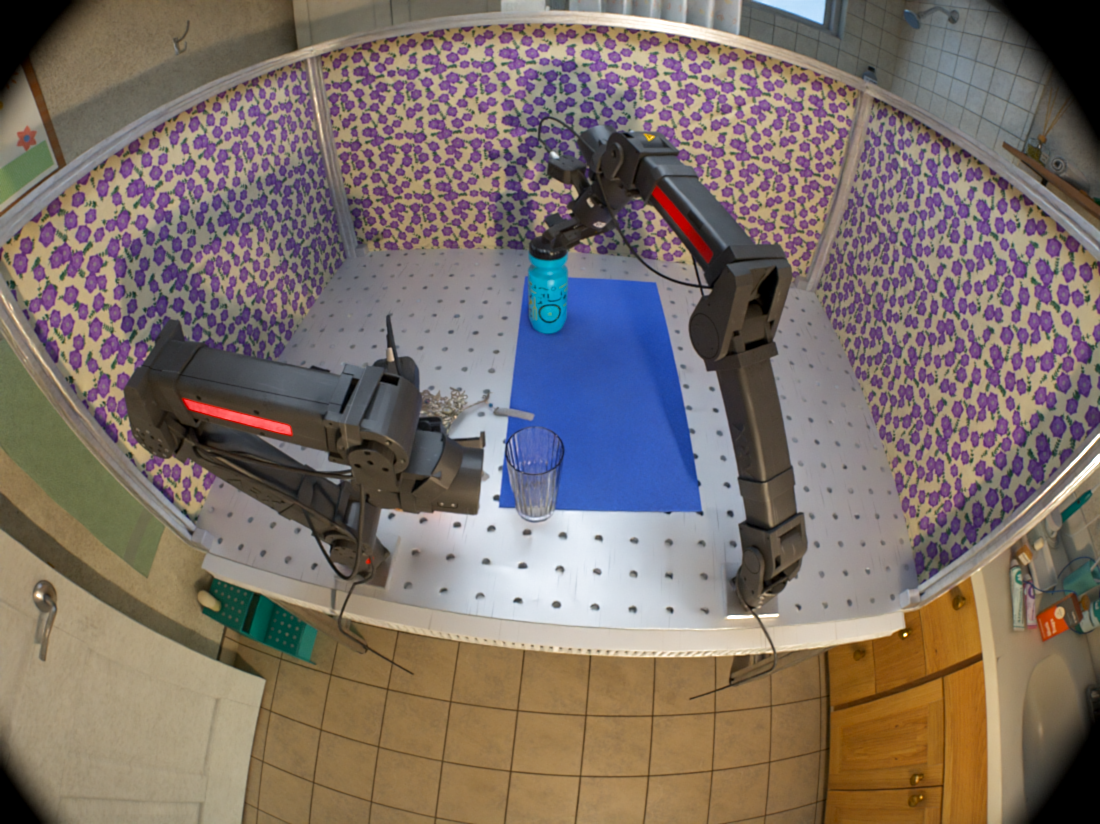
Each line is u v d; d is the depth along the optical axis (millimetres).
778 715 1115
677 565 607
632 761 1077
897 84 1047
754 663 1074
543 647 567
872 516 632
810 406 784
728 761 1042
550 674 1264
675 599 576
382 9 961
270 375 330
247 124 582
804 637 526
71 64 291
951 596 643
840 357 881
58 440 524
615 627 556
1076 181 340
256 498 437
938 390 549
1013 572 501
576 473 699
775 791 944
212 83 422
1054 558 504
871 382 774
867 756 734
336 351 883
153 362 292
